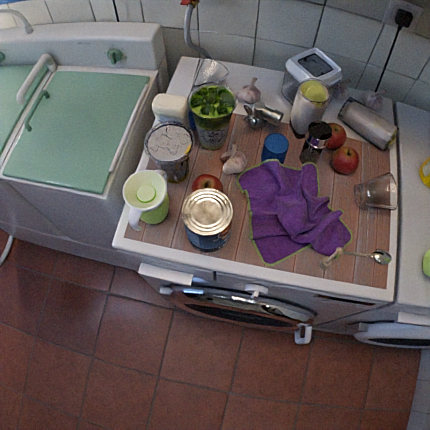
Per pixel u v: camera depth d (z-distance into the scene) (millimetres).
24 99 780
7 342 1415
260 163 769
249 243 711
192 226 606
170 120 689
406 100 891
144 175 649
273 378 1387
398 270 699
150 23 785
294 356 1420
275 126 812
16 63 888
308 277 687
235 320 1217
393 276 685
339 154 725
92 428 1291
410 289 674
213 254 703
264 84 862
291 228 680
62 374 1377
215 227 605
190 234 634
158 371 1398
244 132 805
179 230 720
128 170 839
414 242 711
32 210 993
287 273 690
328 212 732
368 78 864
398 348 1417
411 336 858
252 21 785
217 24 817
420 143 807
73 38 780
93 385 1365
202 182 696
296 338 1082
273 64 915
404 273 687
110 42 782
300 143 796
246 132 805
